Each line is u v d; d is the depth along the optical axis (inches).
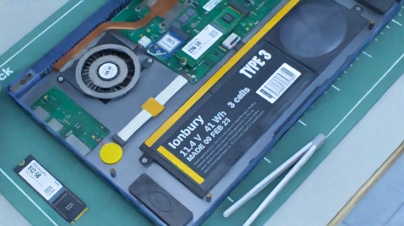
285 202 20.46
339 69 21.92
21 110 23.23
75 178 21.57
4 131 22.83
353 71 22.65
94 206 20.96
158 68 23.10
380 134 21.37
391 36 23.26
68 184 21.48
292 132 21.64
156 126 21.85
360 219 50.82
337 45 22.53
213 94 22.00
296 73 22.10
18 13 25.80
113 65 23.14
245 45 22.97
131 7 24.62
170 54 23.17
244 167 20.72
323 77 22.19
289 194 20.49
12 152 22.35
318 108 22.01
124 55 23.45
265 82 22.04
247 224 19.74
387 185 52.07
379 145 21.16
